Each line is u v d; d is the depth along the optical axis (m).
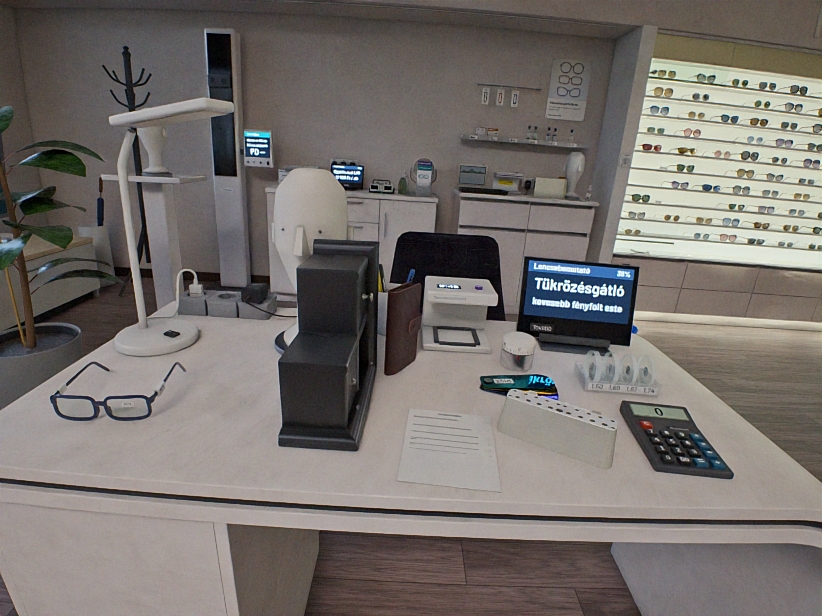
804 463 1.771
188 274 3.653
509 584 1.192
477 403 0.692
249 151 3.113
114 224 3.518
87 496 0.495
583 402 0.714
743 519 0.503
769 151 3.151
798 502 0.509
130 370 0.714
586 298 0.924
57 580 0.571
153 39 3.065
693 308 3.325
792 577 0.690
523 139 3.172
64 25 3.024
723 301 3.305
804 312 3.333
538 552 1.300
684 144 3.143
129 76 2.866
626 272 0.913
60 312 2.814
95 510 0.501
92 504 0.498
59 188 3.419
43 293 2.597
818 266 3.300
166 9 2.995
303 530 1.016
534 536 0.509
